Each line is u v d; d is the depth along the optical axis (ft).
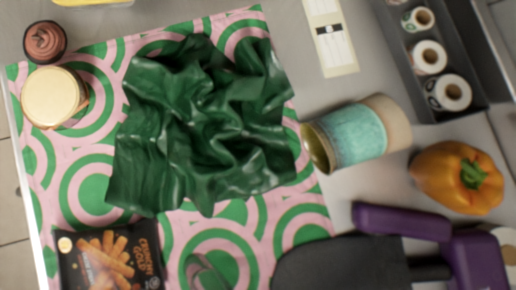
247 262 2.124
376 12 2.381
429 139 2.257
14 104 2.284
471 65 2.226
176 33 2.369
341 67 2.334
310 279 2.087
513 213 2.181
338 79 2.322
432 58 2.282
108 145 2.241
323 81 2.320
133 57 2.111
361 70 2.333
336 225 2.166
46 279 2.105
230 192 2.127
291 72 2.330
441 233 2.050
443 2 2.298
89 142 2.243
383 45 2.363
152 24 2.384
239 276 2.110
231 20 2.385
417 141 2.255
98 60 2.335
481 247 2.020
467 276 1.996
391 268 2.005
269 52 2.244
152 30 2.372
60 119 1.918
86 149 2.236
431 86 2.246
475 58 2.277
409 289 1.986
